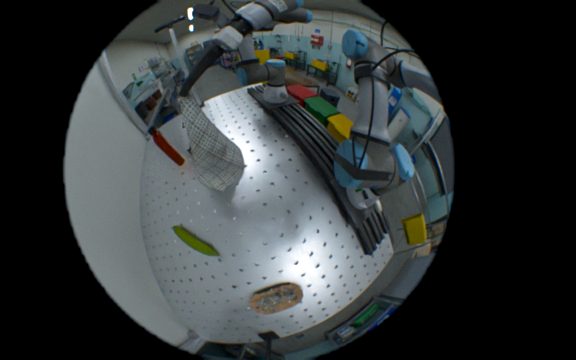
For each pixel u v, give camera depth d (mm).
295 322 136
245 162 428
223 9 1043
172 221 337
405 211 822
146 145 565
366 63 78
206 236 314
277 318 156
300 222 318
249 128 509
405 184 1033
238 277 249
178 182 411
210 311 168
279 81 431
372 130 119
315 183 370
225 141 334
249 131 500
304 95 1323
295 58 2899
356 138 148
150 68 1509
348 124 1036
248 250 298
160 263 249
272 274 250
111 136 234
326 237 284
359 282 169
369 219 249
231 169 385
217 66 4618
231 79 3032
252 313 174
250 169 413
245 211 347
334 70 2273
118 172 274
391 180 129
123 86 662
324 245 278
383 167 126
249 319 158
